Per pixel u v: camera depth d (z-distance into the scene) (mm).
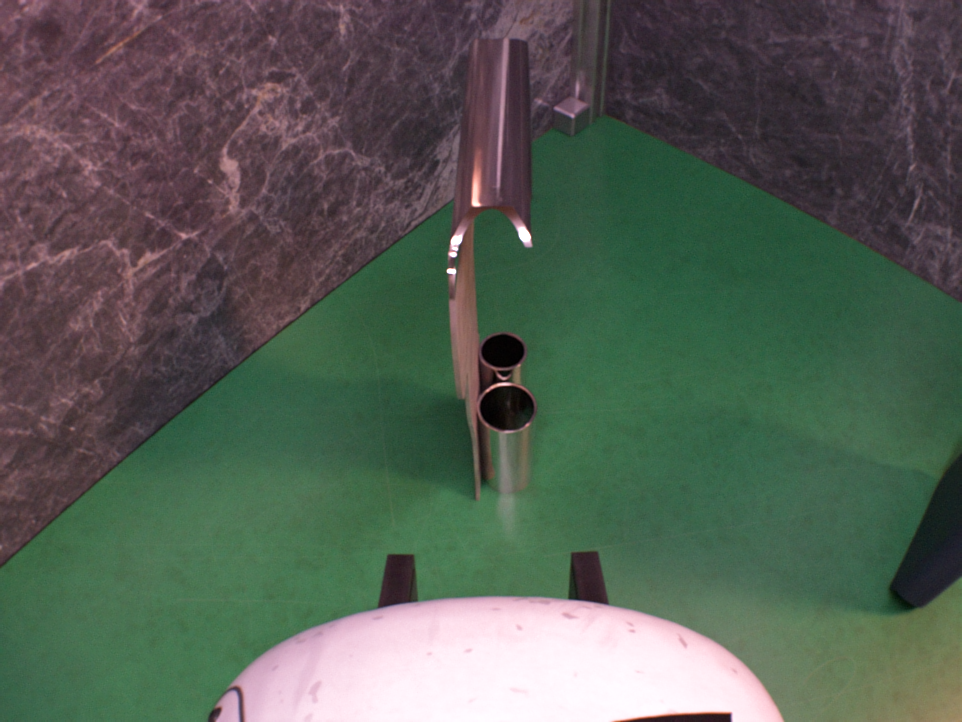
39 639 284
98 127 247
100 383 311
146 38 243
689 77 438
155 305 315
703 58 421
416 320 393
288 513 325
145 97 257
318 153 346
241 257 343
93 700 269
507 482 320
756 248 420
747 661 274
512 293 403
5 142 219
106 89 241
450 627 75
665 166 469
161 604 298
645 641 75
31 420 287
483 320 392
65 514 325
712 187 455
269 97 305
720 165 466
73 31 218
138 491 333
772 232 428
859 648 272
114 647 284
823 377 360
